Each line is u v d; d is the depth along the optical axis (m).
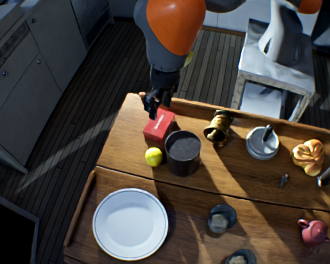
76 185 1.688
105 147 1.007
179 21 0.496
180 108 1.090
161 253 0.781
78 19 1.974
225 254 0.762
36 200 1.635
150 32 0.541
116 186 0.917
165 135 0.990
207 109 1.074
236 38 2.391
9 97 1.430
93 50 2.417
